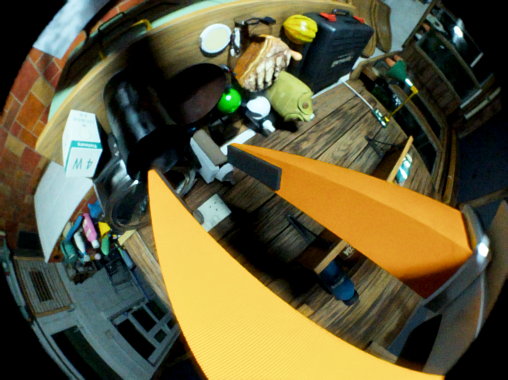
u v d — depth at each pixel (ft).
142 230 1.929
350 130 2.470
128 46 0.543
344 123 2.494
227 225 2.034
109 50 0.651
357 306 1.866
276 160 0.212
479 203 1.411
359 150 2.400
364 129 2.511
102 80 0.580
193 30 0.745
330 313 1.837
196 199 2.075
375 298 1.896
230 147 0.262
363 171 2.323
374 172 2.273
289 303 1.867
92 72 0.497
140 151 0.819
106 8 0.711
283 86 1.660
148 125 0.550
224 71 1.217
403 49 3.192
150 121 0.559
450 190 2.276
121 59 0.576
